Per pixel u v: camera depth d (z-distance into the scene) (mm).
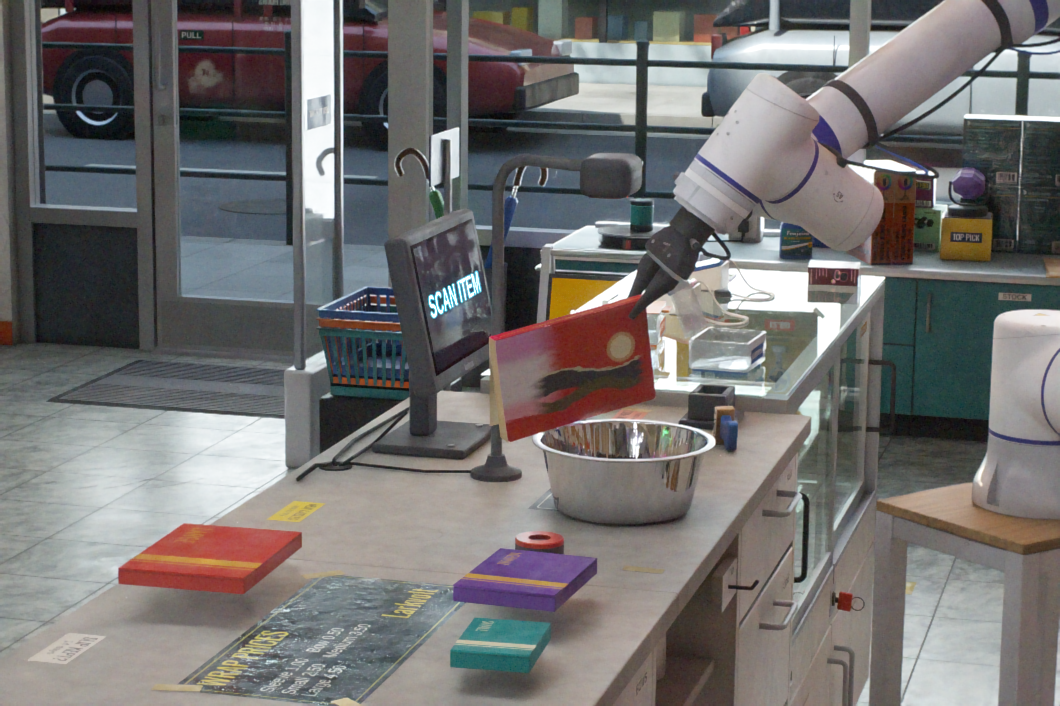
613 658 2579
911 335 7597
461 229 3574
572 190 11179
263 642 2619
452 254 3518
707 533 3077
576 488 3104
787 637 3793
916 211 7914
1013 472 3563
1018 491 3551
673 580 2869
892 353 7623
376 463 3427
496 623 2534
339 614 2722
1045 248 7878
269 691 2461
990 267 7607
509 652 2439
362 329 6720
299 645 2610
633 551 2991
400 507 3189
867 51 8096
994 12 3342
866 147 3310
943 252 7738
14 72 8921
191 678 2499
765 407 3784
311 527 3086
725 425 3521
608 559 2955
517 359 3047
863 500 4922
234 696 2446
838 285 4792
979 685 5326
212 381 8420
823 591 4306
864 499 4930
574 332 3073
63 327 9080
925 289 7558
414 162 8569
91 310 9036
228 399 8133
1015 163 7852
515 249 8549
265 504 3197
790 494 3595
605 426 3277
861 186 3123
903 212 7609
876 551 3658
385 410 6742
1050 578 3858
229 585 2642
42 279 9067
